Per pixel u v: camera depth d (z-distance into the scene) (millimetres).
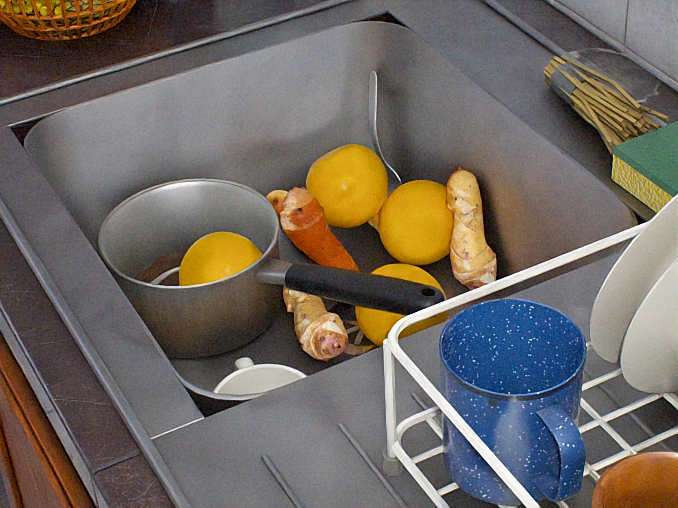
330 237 1266
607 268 1033
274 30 1336
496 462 741
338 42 1345
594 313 827
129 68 1293
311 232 1254
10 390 1240
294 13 1350
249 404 939
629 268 801
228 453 904
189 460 901
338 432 915
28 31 1335
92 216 1307
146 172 1313
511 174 1232
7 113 1241
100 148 1277
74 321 1007
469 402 784
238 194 1302
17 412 1217
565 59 1214
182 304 1201
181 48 1310
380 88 1376
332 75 1360
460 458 819
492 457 744
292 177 1395
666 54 1227
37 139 1227
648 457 727
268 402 940
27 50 1335
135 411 939
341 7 1365
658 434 900
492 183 1266
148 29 1356
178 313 1207
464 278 1279
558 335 829
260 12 1372
